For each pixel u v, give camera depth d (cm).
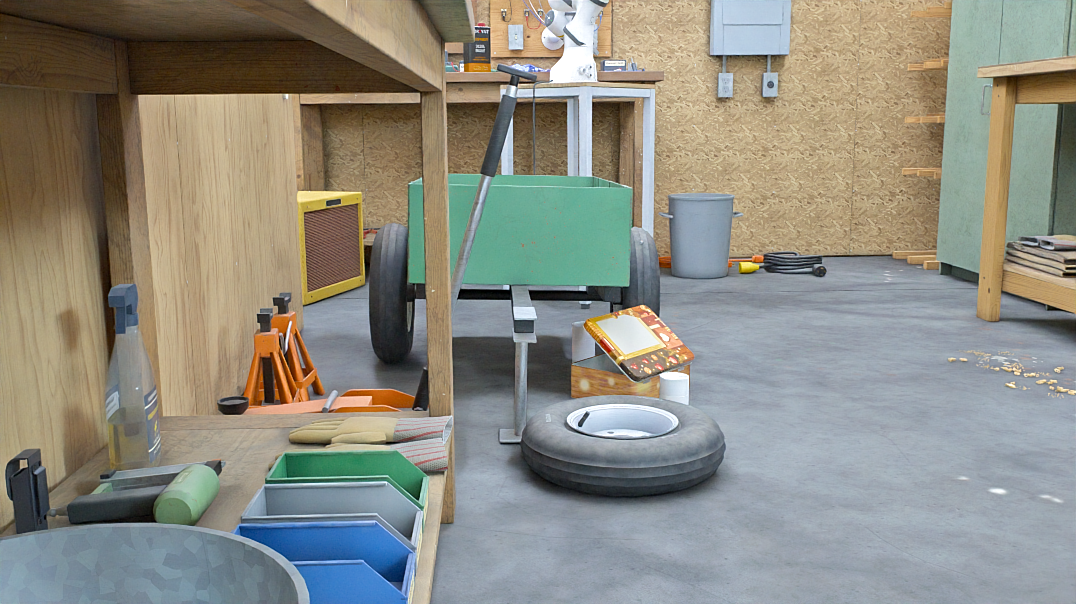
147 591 88.7
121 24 133.6
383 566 108.9
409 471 132.2
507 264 238.2
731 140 489.4
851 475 192.4
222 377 233.7
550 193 236.0
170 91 160.8
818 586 146.6
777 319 344.7
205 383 220.0
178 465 138.6
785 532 166.0
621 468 177.7
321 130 474.0
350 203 407.9
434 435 154.9
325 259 392.5
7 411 130.7
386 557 108.8
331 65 161.2
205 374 220.1
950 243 426.9
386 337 268.9
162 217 193.2
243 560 84.8
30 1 108.5
